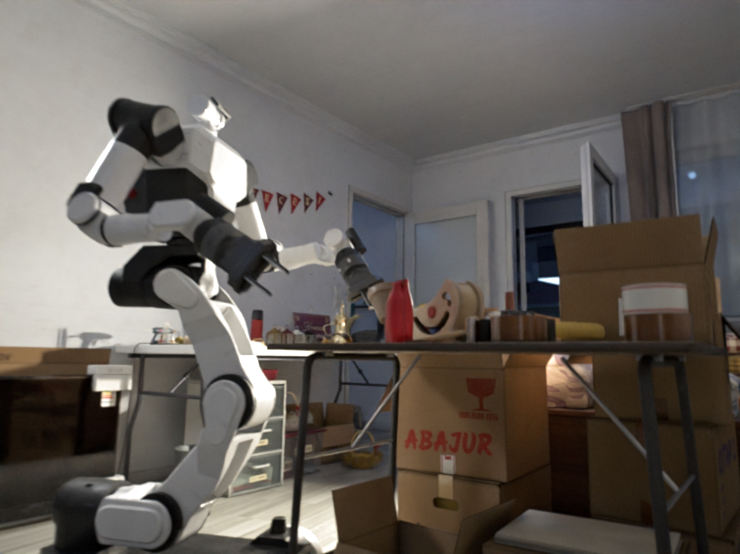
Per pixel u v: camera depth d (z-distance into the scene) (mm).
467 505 1634
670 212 3883
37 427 2254
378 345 1188
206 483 1380
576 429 1918
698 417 1341
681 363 1223
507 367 1657
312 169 4278
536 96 4011
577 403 1967
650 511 1360
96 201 1238
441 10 3036
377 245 5601
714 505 1281
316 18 3127
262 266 1136
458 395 1708
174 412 3159
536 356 1814
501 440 1612
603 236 1225
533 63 3564
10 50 2621
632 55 3453
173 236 1481
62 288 2722
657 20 3094
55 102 2767
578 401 1967
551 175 4627
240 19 3148
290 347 1338
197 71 3479
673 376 1381
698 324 1116
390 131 4675
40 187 2678
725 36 3236
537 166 4710
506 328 1058
